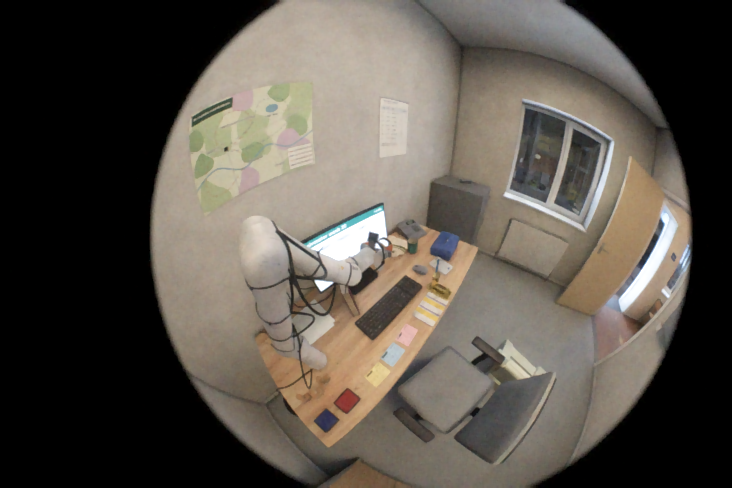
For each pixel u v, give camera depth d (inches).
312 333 23.49
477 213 61.93
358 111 25.99
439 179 71.44
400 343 25.45
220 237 10.65
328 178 27.86
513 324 54.74
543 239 65.06
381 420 24.59
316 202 27.47
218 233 10.18
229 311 11.95
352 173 32.70
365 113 27.68
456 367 29.10
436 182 66.74
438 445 17.52
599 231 45.32
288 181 20.48
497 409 13.97
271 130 13.43
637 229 20.60
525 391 13.06
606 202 38.02
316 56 10.90
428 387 25.14
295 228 24.89
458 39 32.28
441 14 16.01
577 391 18.88
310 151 21.74
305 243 22.19
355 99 23.67
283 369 14.92
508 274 79.57
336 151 26.71
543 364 36.62
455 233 72.57
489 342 49.23
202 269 6.95
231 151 8.64
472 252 48.78
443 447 16.70
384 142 36.52
